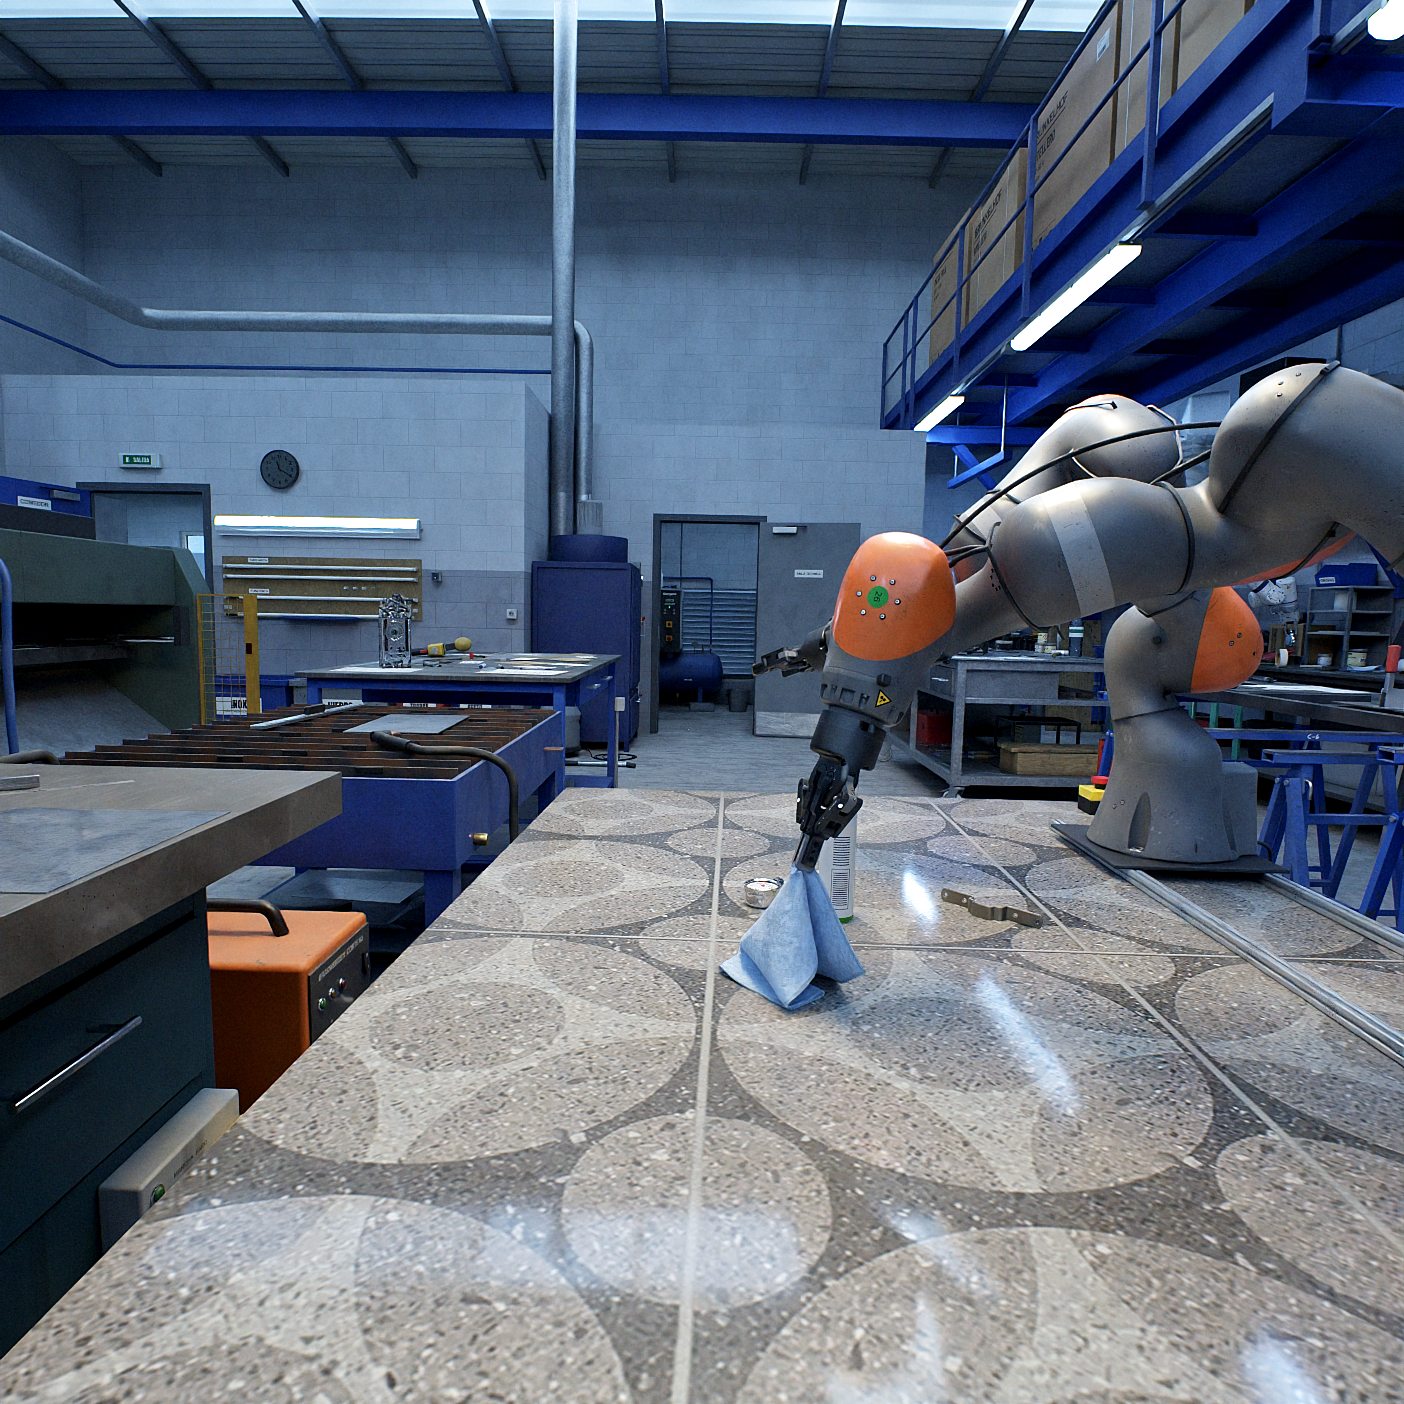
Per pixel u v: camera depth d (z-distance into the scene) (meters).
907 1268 0.543
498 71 8.514
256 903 1.462
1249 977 1.008
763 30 7.835
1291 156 4.262
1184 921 1.198
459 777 1.746
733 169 10.329
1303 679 4.847
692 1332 0.490
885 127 8.646
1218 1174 0.641
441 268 10.522
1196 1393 0.455
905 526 7.966
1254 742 5.705
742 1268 0.540
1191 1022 0.891
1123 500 0.810
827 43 7.994
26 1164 0.798
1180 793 1.417
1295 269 5.613
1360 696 2.784
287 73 8.583
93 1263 0.904
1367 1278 0.537
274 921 1.463
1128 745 1.475
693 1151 0.660
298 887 2.779
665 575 10.896
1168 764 1.424
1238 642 1.354
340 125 8.669
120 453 6.519
